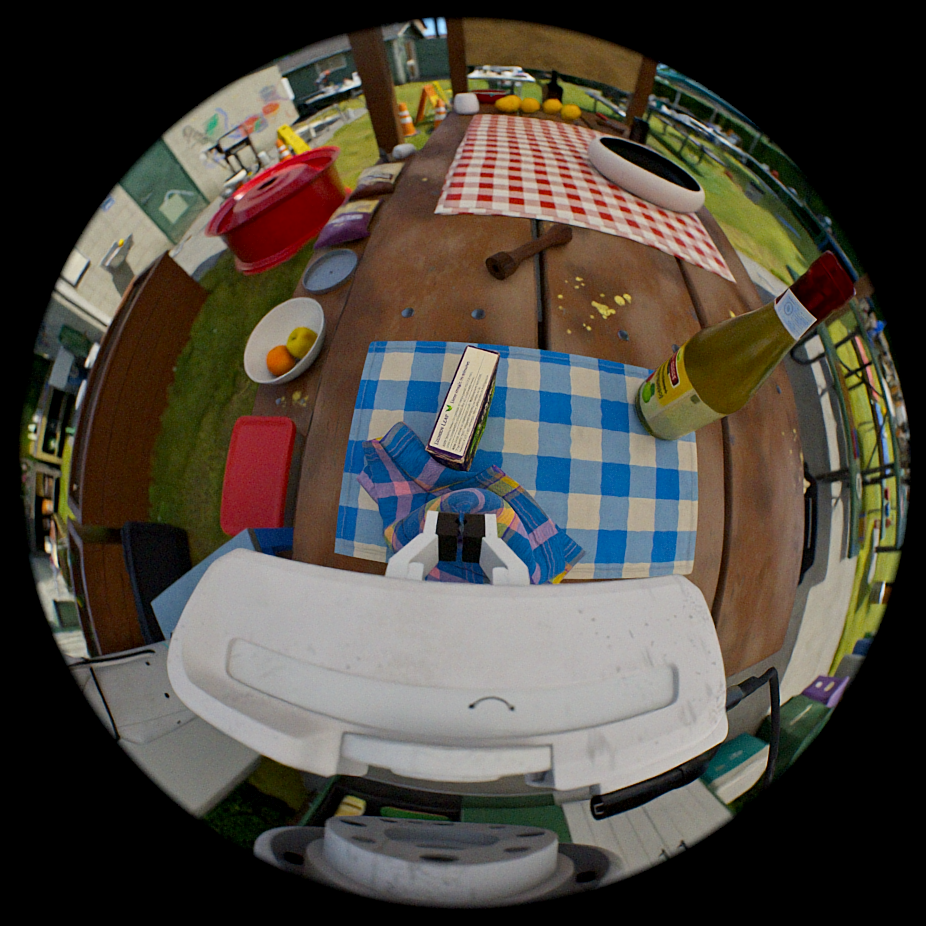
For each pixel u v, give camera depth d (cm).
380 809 62.7
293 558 27.2
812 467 94.3
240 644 6.6
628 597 9.0
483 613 8.7
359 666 6.9
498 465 27.7
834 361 59.0
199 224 171.8
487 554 12.7
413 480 24.8
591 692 6.4
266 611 7.7
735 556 24.6
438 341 30.2
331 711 5.6
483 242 32.9
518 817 56.4
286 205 98.9
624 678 6.6
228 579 8.3
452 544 13.1
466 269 32.0
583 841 33.3
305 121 132.3
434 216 34.5
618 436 27.6
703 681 5.5
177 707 14.0
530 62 36.8
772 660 76.1
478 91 46.6
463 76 52.2
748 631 22.3
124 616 68.0
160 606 32.7
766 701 68.3
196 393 116.0
